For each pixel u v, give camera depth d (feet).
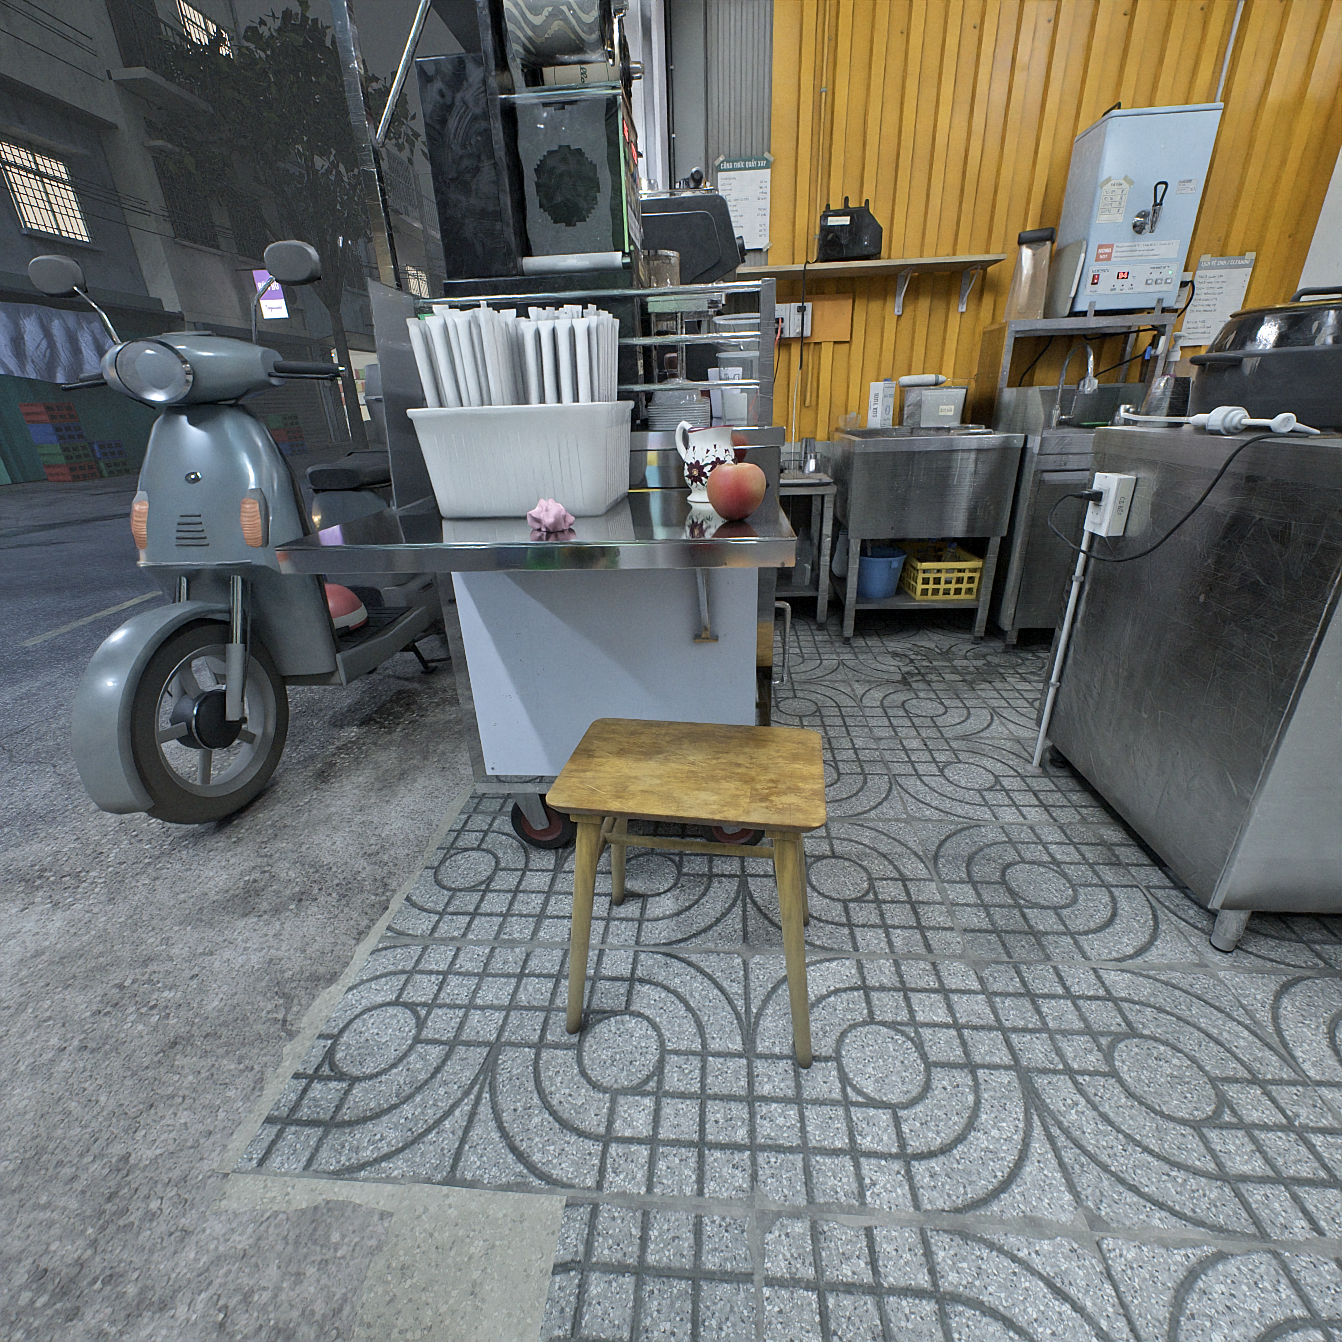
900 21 7.313
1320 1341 2.184
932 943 3.807
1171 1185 2.621
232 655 5.013
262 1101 3.072
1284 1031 3.220
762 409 3.207
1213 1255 2.407
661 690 3.873
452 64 2.908
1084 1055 3.141
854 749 5.900
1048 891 4.165
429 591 7.722
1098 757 4.601
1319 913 3.917
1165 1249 2.429
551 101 2.994
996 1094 2.982
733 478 2.316
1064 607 5.058
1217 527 3.488
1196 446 3.624
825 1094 3.009
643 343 3.145
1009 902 4.088
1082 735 4.807
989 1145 2.783
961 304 8.298
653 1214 2.590
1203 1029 3.245
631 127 3.435
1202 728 3.599
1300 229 7.760
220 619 5.431
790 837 2.759
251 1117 3.004
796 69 7.550
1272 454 3.122
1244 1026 3.252
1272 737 3.140
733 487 2.319
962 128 7.652
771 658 3.740
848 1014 3.391
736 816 2.714
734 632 3.689
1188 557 3.706
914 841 4.671
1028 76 7.419
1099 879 4.249
